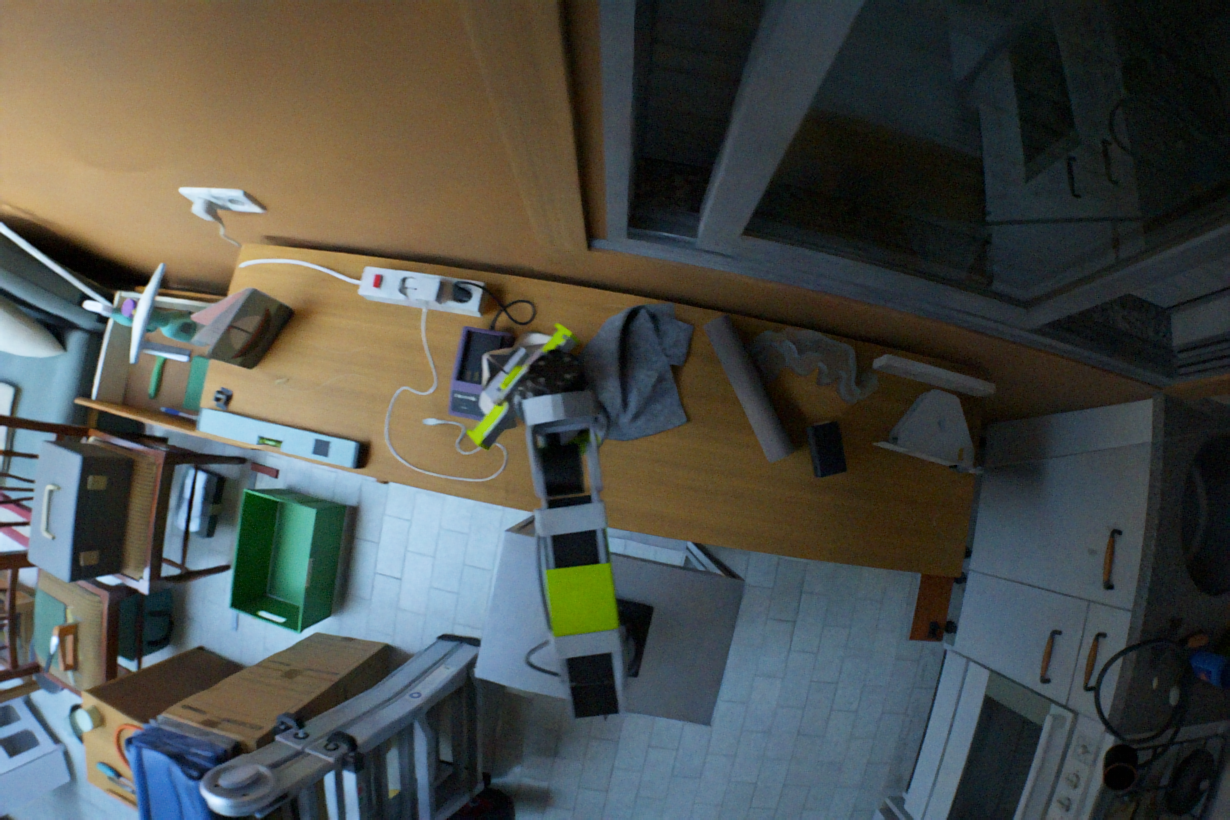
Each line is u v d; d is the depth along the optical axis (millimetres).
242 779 730
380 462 967
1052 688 1034
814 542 948
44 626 1194
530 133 552
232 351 897
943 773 1337
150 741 797
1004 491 1432
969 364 1063
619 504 958
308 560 1471
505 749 1612
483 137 593
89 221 1048
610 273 993
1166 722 776
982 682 1312
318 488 1713
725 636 981
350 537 1694
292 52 448
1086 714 900
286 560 1674
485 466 966
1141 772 798
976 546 1515
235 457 1659
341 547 1690
